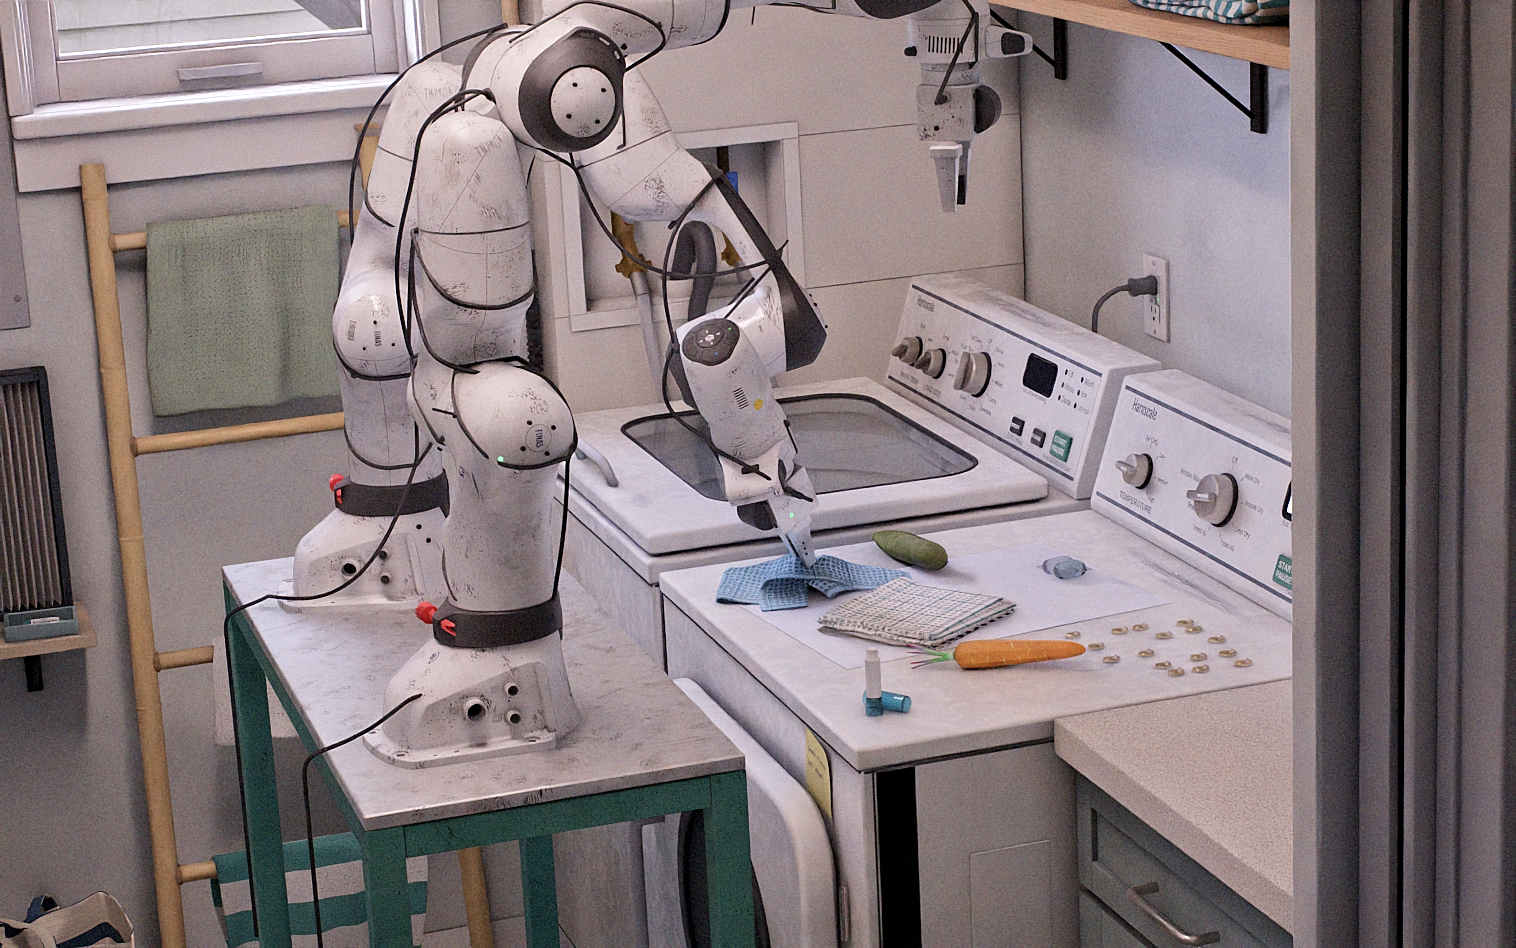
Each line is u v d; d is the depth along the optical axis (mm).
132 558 4226
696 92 4388
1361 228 1789
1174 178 4096
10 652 4171
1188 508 3619
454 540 3048
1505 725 1762
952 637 3368
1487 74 1686
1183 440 3659
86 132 4174
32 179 4181
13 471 4265
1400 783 1842
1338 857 1899
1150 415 3745
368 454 3537
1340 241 1796
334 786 3081
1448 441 1767
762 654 3360
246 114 4238
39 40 4233
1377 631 1834
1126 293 4290
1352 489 1839
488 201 2946
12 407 4217
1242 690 3168
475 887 4404
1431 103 1725
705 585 3621
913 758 3080
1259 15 3342
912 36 3190
